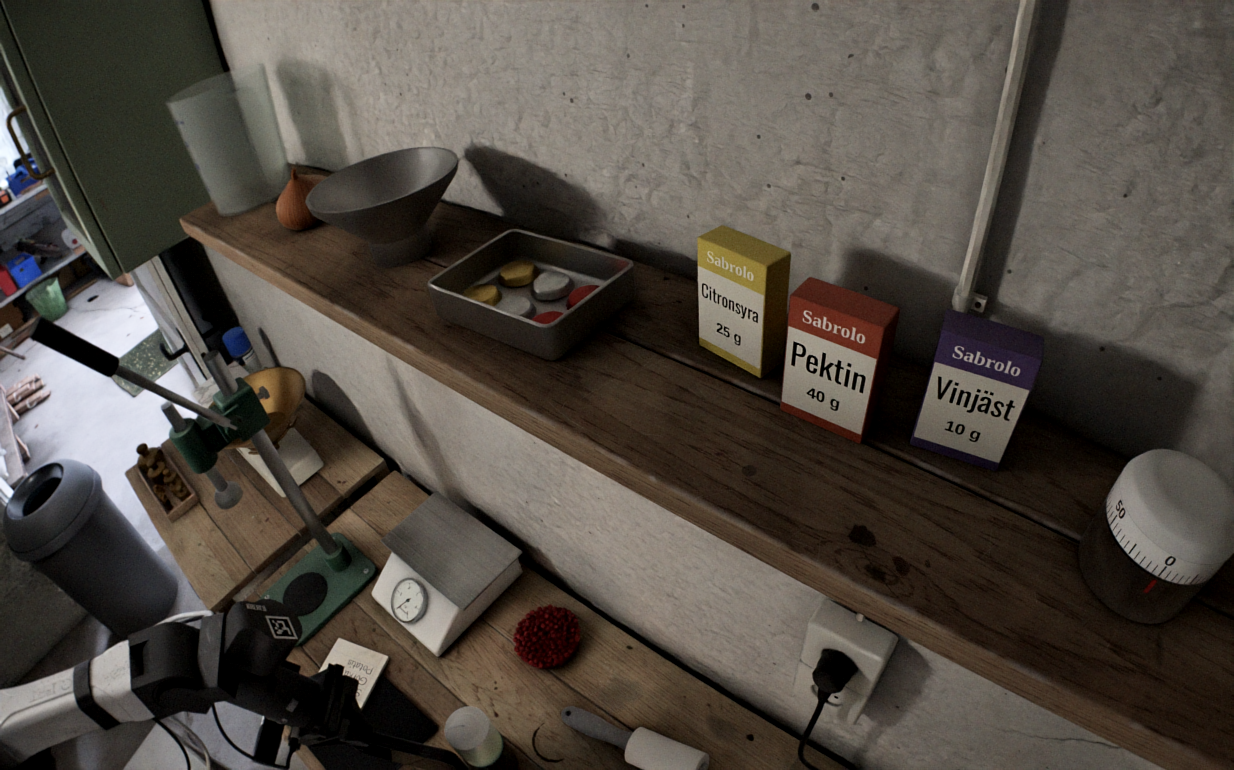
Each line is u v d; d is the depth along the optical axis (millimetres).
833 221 374
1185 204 245
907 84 294
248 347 1273
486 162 518
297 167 696
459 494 1105
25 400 2804
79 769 1473
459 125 505
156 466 1131
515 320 380
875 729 742
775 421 352
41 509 1408
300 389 1099
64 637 1797
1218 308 262
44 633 1721
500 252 460
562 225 514
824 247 389
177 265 1611
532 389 374
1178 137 230
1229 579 272
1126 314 296
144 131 627
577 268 451
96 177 598
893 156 324
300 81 604
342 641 936
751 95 348
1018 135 275
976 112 281
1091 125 251
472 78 462
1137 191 257
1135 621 260
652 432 348
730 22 323
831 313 297
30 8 431
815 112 333
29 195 3119
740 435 345
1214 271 253
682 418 355
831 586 293
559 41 392
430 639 927
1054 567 283
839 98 319
